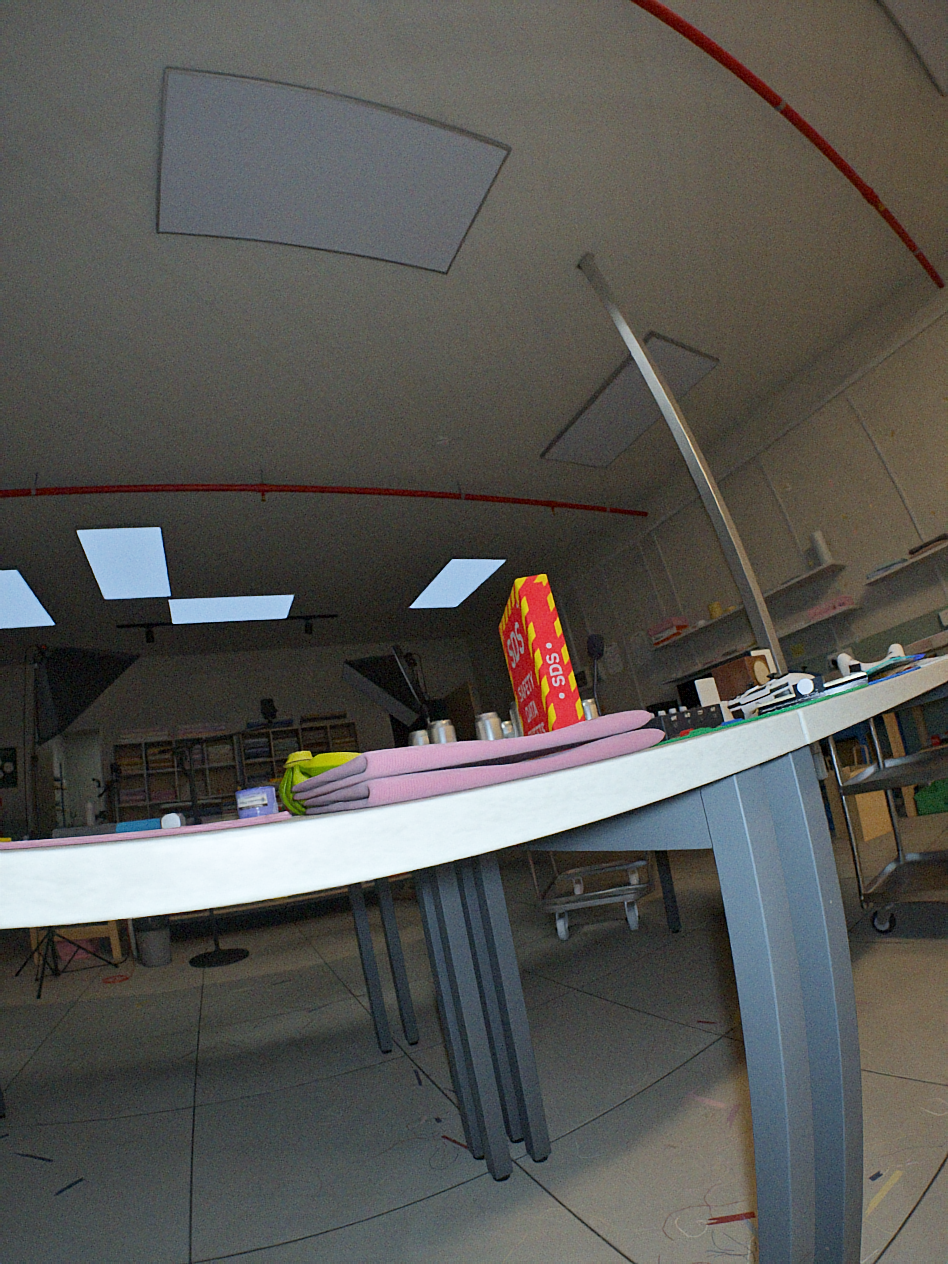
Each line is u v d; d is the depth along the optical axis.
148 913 0.166
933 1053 0.579
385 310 2.194
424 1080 1.097
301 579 4.849
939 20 0.687
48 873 0.157
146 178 1.344
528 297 2.224
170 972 2.306
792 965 0.299
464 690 6.602
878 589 2.604
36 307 1.684
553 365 2.711
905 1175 0.373
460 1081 0.792
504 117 1.362
